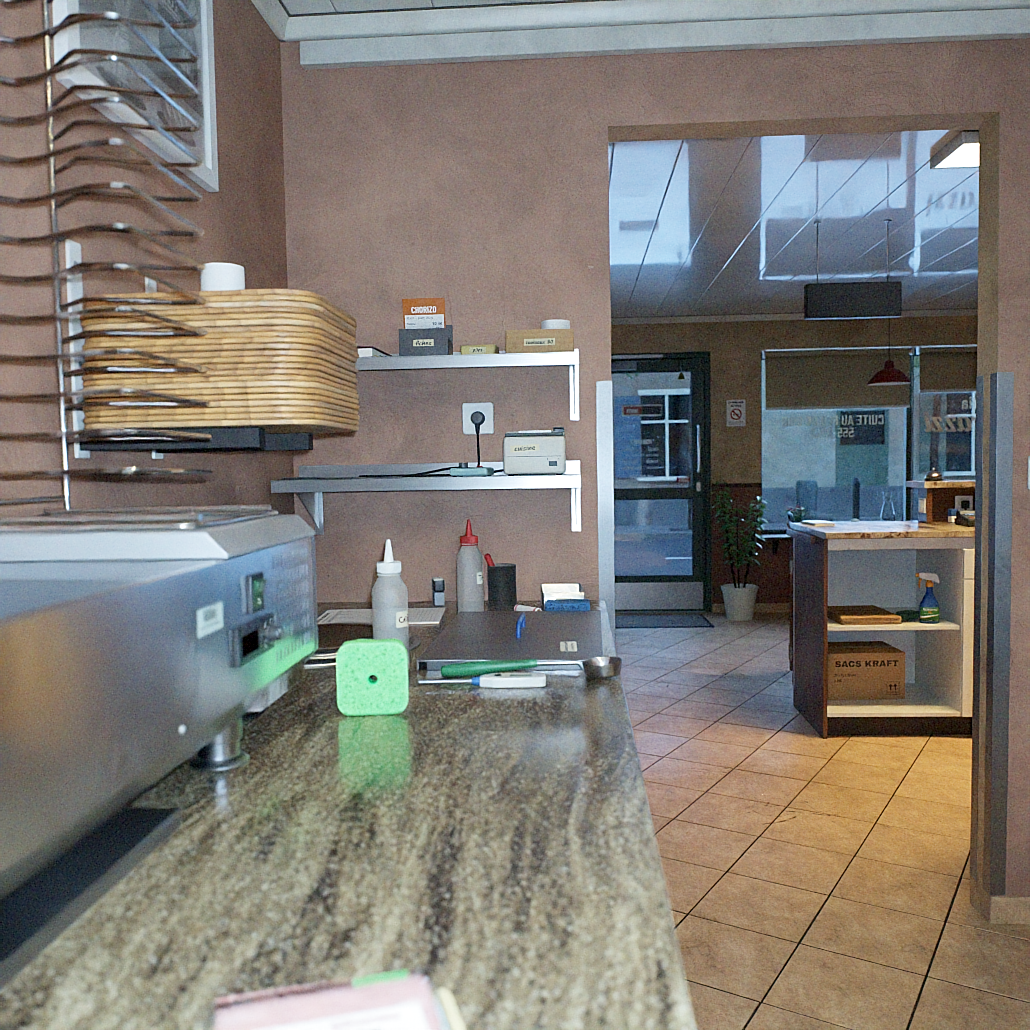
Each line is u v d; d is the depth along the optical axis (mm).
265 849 864
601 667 1505
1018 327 2325
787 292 6404
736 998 2113
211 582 890
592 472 2414
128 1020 596
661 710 4597
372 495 2454
